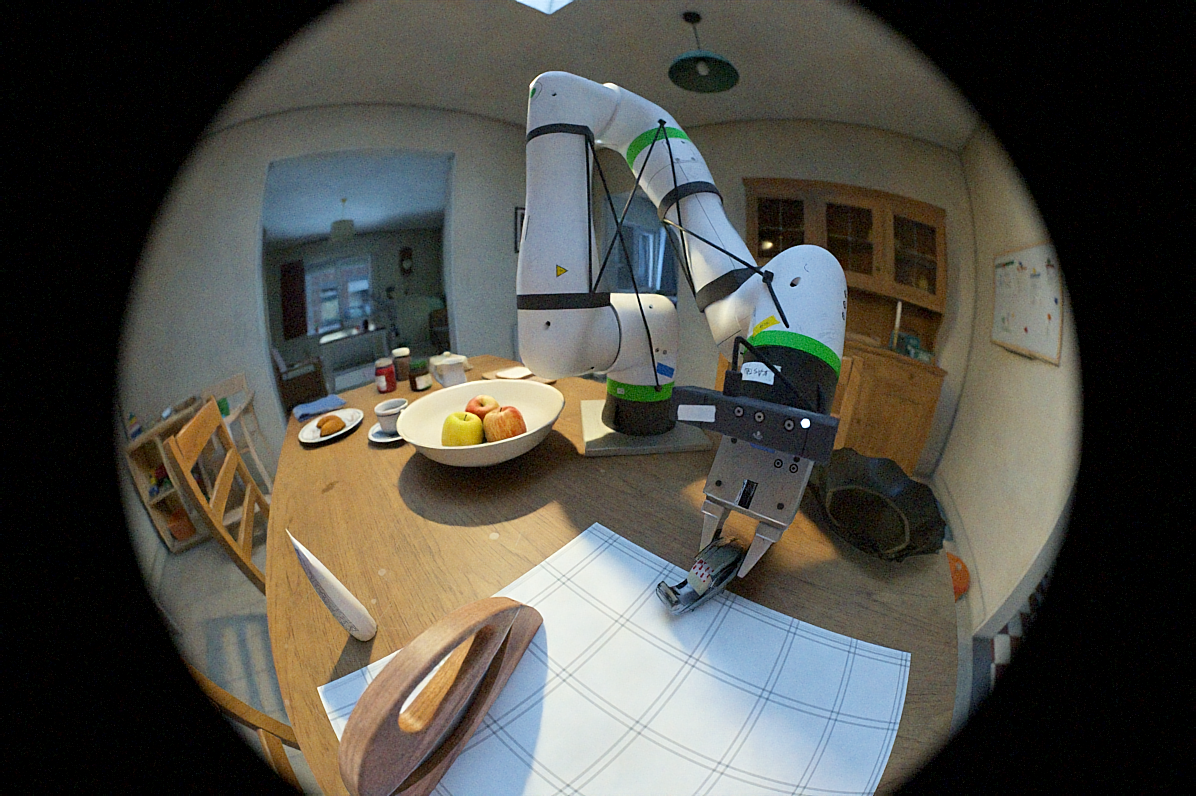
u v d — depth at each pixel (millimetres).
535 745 120
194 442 203
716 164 1897
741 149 1696
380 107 970
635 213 4301
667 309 508
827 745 73
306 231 2777
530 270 368
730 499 249
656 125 338
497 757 105
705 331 2554
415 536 322
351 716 53
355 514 336
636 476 467
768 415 171
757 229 1722
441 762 80
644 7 479
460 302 2167
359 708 59
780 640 192
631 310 458
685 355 2762
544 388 594
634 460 511
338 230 2409
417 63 693
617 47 868
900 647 124
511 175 2066
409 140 1301
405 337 5591
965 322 933
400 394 827
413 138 1314
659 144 342
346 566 249
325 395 2664
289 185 1323
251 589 554
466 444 454
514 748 115
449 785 68
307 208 2062
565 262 361
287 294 3242
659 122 327
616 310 441
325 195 1999
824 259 213
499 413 475
